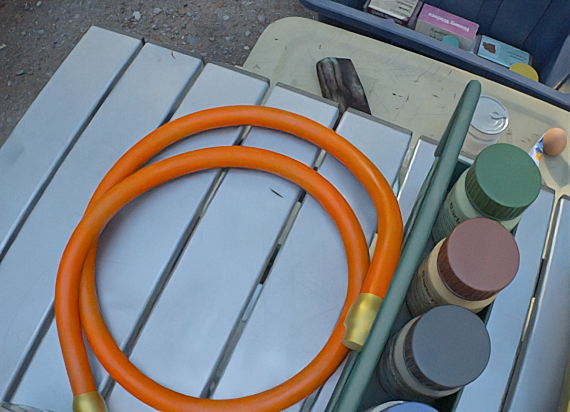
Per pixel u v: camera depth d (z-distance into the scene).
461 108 0.248
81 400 0.291
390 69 0.908
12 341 0.325
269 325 0.333
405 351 0.246
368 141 0.388
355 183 0.374
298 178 0.360
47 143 0.386
